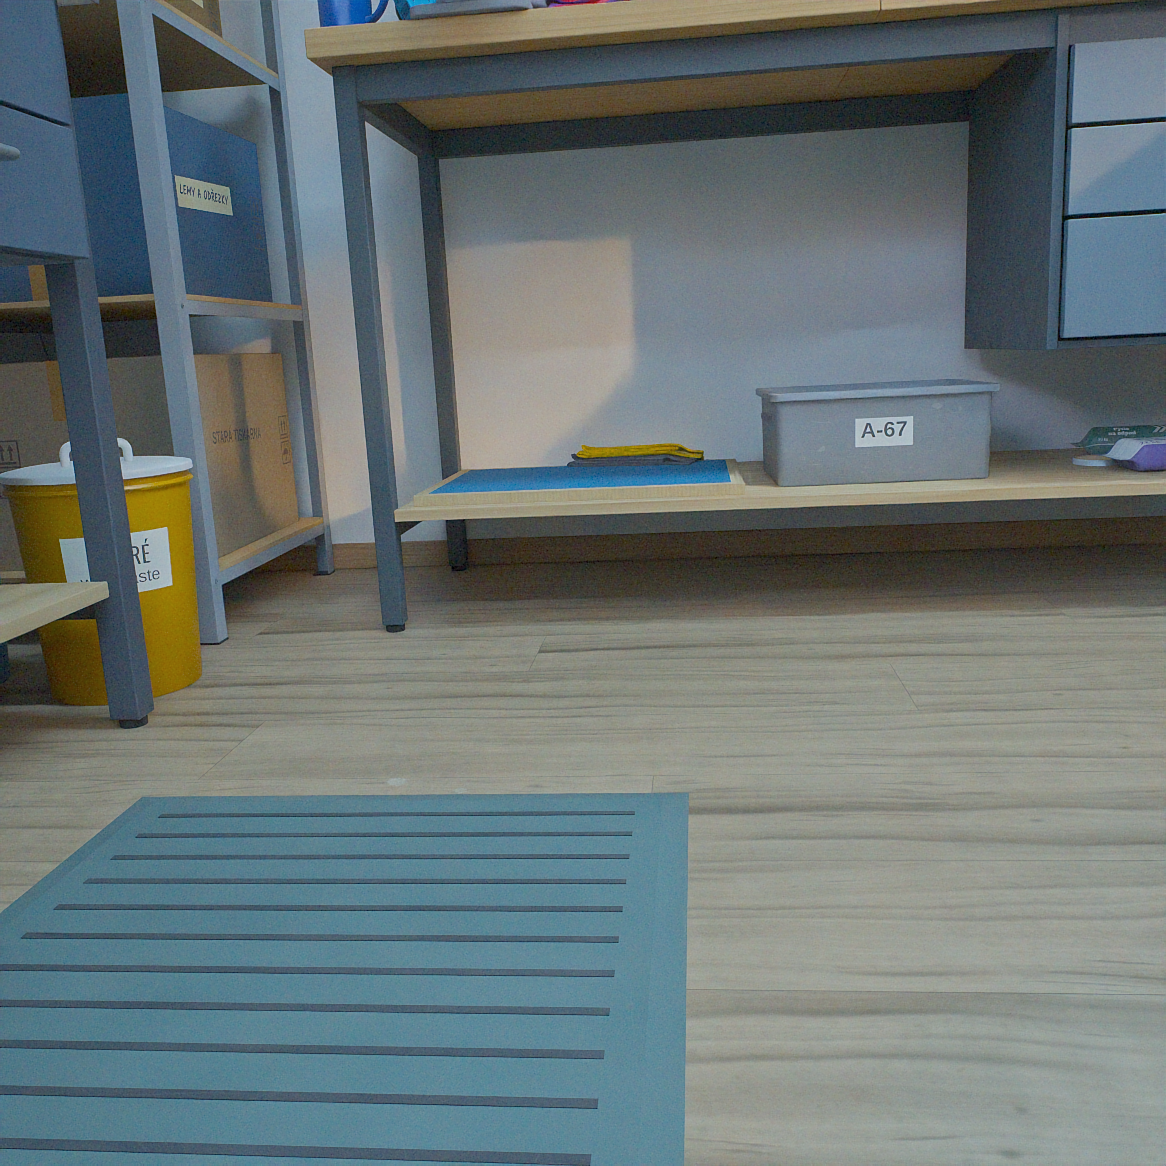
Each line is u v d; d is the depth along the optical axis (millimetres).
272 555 1995
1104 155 1504
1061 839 942
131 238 1699
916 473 1751
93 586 1292
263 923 860
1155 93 1482
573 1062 672
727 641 1622
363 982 771
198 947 829
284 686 1511
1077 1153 584
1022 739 1175
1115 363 2116
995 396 2151
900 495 1651
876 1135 605
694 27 1502
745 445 2219
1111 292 1540
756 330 2170
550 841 978
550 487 1774
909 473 1752
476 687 1461
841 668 1461
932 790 1056
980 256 1925
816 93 1945
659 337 2192
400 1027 717
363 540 2342
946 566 2062
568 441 2254
